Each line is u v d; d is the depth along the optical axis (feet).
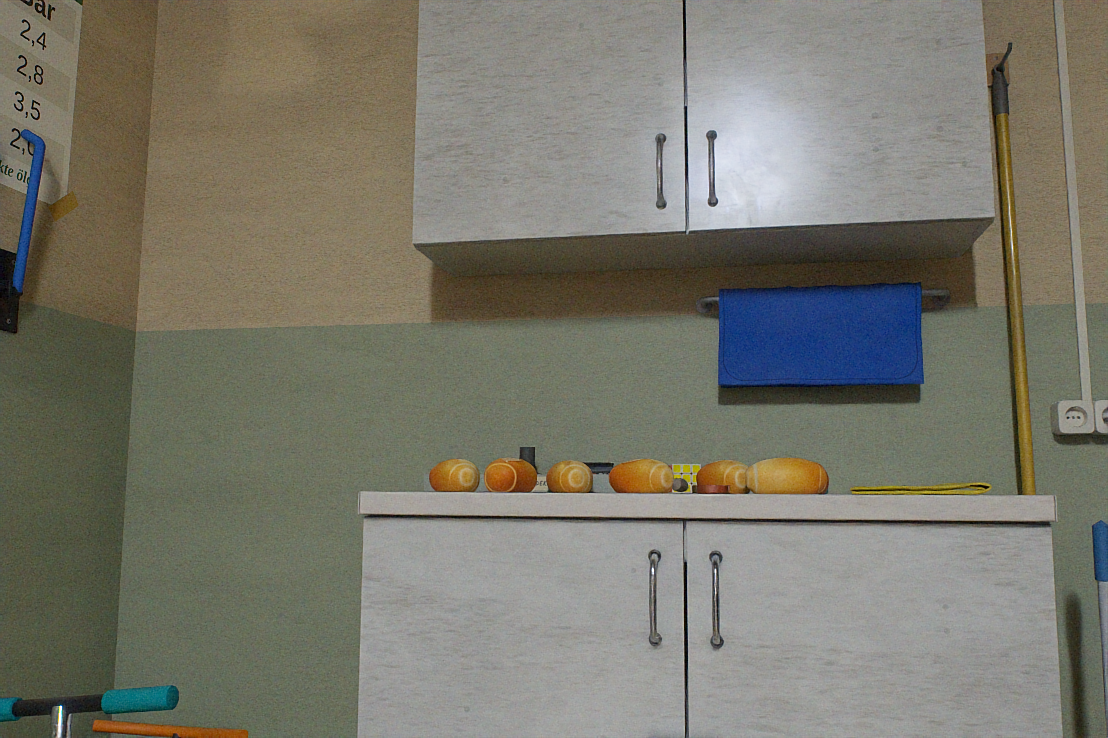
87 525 6.779
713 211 5.655
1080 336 5.995
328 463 6.922
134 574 7.113
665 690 4.722
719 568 4.747
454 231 5.962
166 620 7.014
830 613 4.617
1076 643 5.808
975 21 5.496
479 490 5.900
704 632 4.721
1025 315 6.114
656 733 4.703
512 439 6.675
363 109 7.240
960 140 5.426
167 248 7.419
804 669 4.606
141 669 7.002
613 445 6.530
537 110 5.959
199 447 7.143
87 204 6.840
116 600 7.080
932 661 4.498
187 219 7.418
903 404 6.191
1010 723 4.397
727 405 6.413
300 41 7.426
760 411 6.365
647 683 4.743
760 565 4.710
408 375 6.889
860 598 4.598
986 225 5.478
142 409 7.279
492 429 6.713
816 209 5.536
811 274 6.416
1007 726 4.398
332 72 7.334
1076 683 5.779
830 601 4.624
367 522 5.140
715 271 6.548
